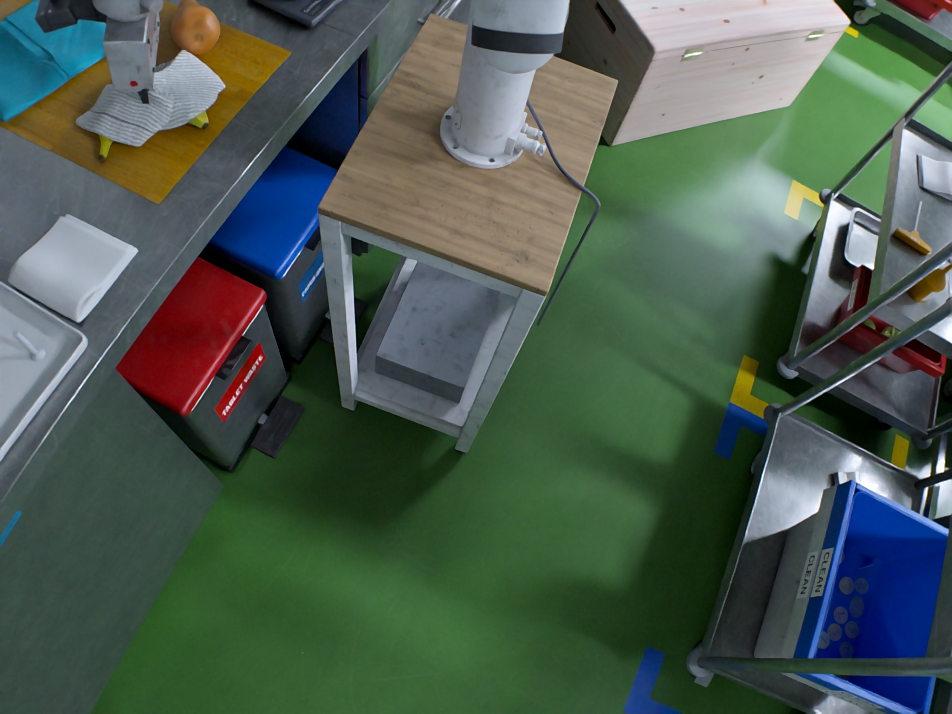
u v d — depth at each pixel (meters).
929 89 1.521
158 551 1.221
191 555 1.464
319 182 1.348
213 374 1.178
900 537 1.358
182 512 1.257
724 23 1.824
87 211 0.788
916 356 1.613
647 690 1.496
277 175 1.340
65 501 0.821
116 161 0.820
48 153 0.812
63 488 0.804
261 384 1.465
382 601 1.491
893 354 1.641
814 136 2.284
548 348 1.796
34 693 0.941
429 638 1.475
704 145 2.173
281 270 1.266
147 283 0.764
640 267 1.941
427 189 0.914
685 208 2.054
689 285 1.944
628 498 1.670
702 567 1.628
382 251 1.835
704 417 1.787
